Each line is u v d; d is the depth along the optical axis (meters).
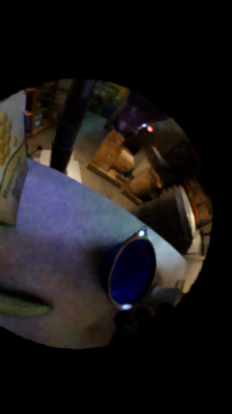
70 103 0.256
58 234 0.146
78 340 0.085
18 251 0.120
